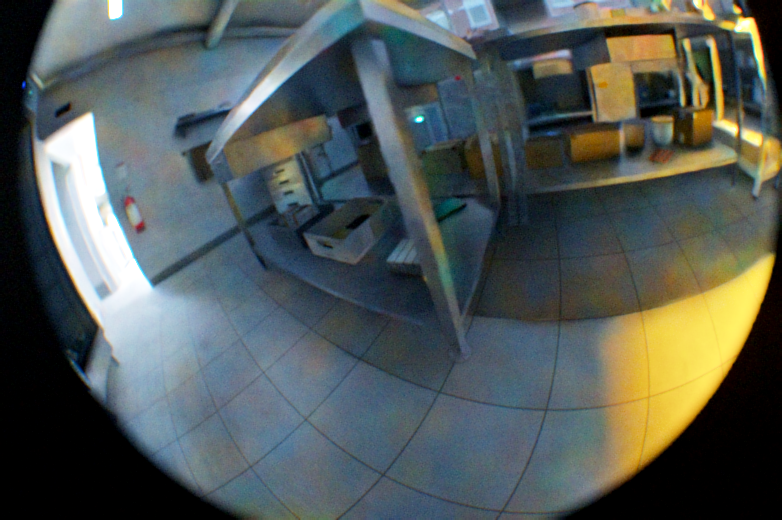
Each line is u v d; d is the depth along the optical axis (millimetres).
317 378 488
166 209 1497
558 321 460
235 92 2347
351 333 684
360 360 555
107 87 765
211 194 2017
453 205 1012
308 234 924
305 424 304
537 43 841
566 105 2579
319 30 288
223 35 2022
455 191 1210
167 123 1560
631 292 372
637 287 369
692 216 358
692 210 377
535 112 2573
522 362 393
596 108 1906
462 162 1450
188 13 1327
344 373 507
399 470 167
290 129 1062
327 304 871
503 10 2518
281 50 350
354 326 717
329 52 322
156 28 1106
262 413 312
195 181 1857
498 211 912
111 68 761
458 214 961
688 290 185
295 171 2346
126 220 1021
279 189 2394
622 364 202
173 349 477
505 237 975
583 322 404
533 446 142
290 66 348
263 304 917
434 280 399
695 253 244
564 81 2472
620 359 219
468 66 807
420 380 445
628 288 393
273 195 2410
